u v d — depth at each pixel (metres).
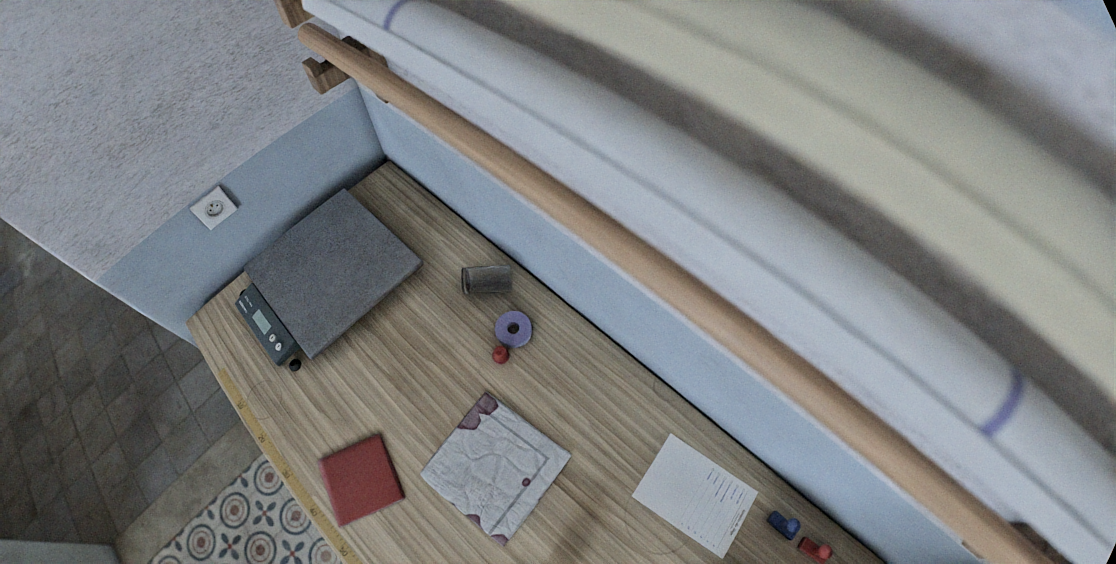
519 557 0.748
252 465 1.610
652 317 0.768
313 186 1.105
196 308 1.022
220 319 0.983
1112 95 0.165
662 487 0.802
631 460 0.829
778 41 0.212
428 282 1.025
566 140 0.389
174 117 0.725
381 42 0.498
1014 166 0.164
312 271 0.991
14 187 0.547
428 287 1.018
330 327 0.923
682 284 0.466
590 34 0.280
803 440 0.667
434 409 0.882
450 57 0.439
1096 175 0.194
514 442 0.846
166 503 1.517
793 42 0.208
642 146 0.355
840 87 0.201
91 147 0.628
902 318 0.276
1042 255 0.161
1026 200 0.162
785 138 0.231
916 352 0.271
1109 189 0.191
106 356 1.829
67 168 0.610
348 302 0.951
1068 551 0.224
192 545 1.445
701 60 0.240
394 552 0.750
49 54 0.494
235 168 0.898
